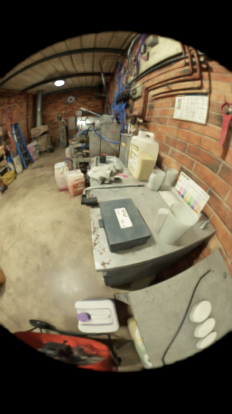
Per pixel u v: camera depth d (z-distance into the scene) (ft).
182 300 0.554
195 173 1.588
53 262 2.977
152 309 0.532
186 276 0.743
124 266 0.871
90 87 10.660
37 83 4.060
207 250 1.316
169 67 0.854
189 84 0.827
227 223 0.986
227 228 0.977
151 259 0.921
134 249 0.989
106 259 0.888
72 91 10.316
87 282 2.698
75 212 4.950
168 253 0.962
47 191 5.984
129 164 2.200
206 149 1.227
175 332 0.284
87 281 2.725
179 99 1.301
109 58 2.842
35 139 11.657
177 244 1.040
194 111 1.126
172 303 0.551
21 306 1.121
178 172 2.042
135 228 0.971
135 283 2.813
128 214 1.098
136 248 0.999
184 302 0.532
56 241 3.651
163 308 0.526
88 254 3.487
